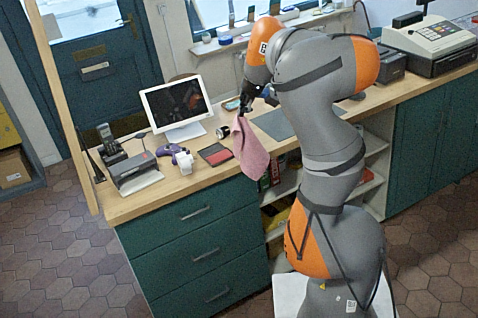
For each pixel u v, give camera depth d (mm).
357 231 895
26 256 2657
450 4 3357
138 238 1547
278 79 793
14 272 2553
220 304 1982
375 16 4152
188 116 1762
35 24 1076
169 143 1728
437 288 2081
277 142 1681
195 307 1900
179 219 1603
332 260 892
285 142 1673
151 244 1592
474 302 1992
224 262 1853
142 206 1454
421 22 2112
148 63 3587
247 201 1742
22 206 3114
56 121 3430
